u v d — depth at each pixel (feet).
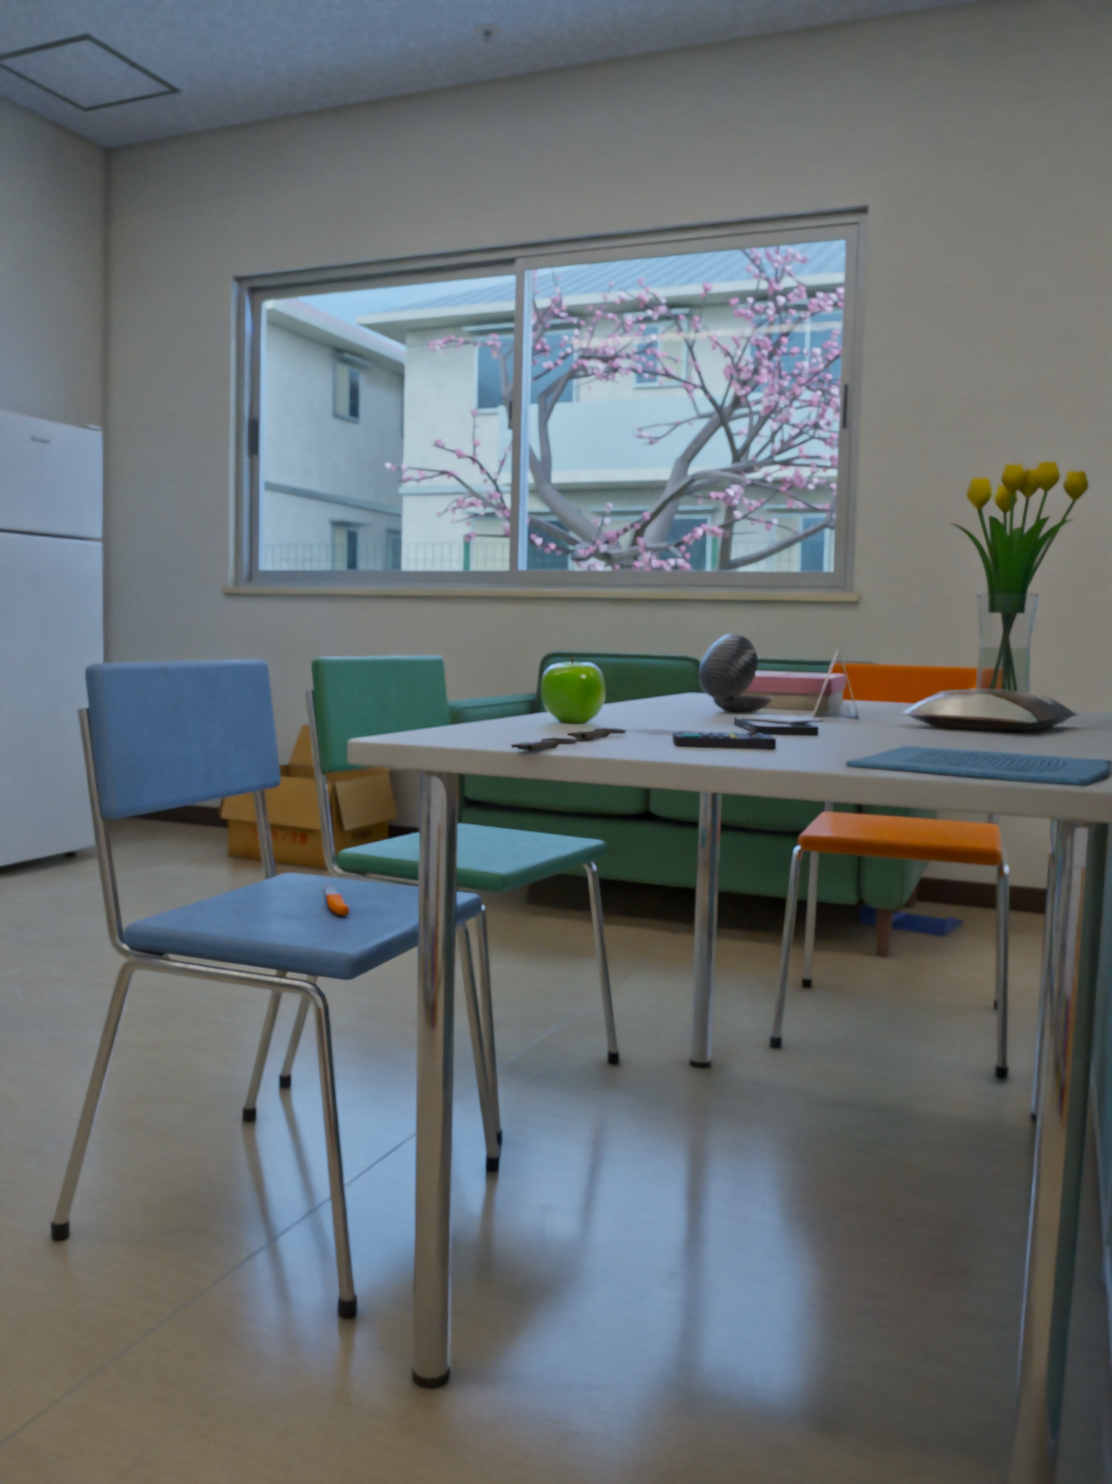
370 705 7.016
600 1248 5.153
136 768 5.063
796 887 7.766
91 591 13.048
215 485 15.265
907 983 9.268
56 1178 5.643
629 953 9.963
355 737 6.871
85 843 13.176
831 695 6.168
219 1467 3.714
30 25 12.290
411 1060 7.362
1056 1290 3.310
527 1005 8.510
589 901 11.853
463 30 12.308
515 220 13.421
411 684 7.390
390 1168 5.872
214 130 14.910
